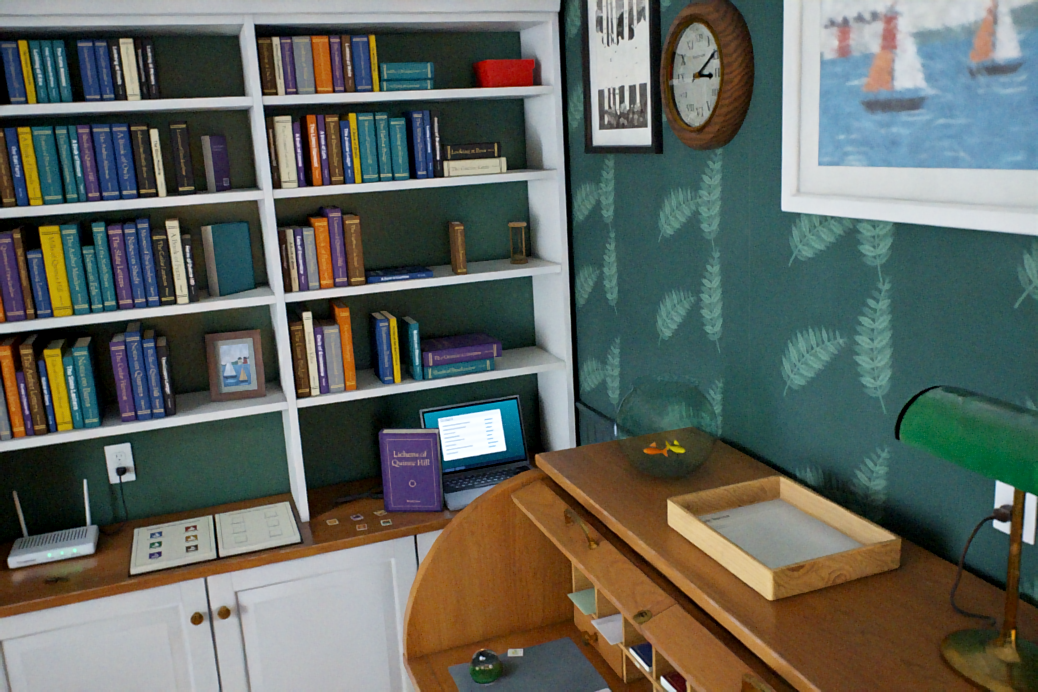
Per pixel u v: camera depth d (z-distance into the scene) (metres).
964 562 1.445
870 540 1.474
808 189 1.678
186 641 2.404
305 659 2.530
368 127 2.476
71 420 2.373
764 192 1.816
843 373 1.661
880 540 1.452
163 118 2.510
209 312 2.651
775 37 1.722
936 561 1.440
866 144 1.525
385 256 2.800
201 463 2.727
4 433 2.308
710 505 1.644
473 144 2.592
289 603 2.482
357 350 2.827
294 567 2.467
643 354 2.404
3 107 2.157
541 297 2.927
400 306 2.847
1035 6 1.200
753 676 1.178
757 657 1.289
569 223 2.756
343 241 2.524
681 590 1.484
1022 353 1.293
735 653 1.299
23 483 2.565
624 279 2.454
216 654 2.458
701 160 2.019
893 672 1.160
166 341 2.486
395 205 2.781
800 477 1.824
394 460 2.602
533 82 2.760
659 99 2.144
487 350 2.723
